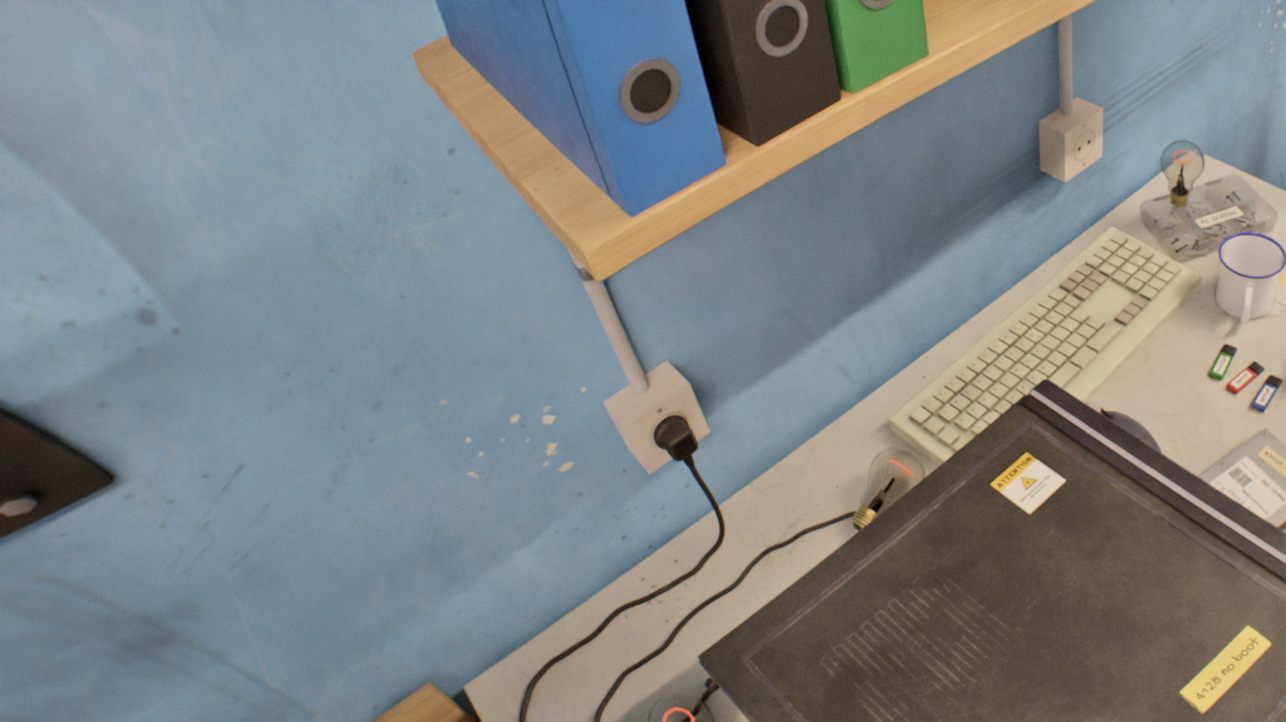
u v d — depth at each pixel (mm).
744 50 368
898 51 433
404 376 627
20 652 476
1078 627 636
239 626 573
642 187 361
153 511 496
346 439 603
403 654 713
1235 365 1047
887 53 429
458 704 788
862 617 657
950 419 990
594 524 842
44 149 386
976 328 1133
